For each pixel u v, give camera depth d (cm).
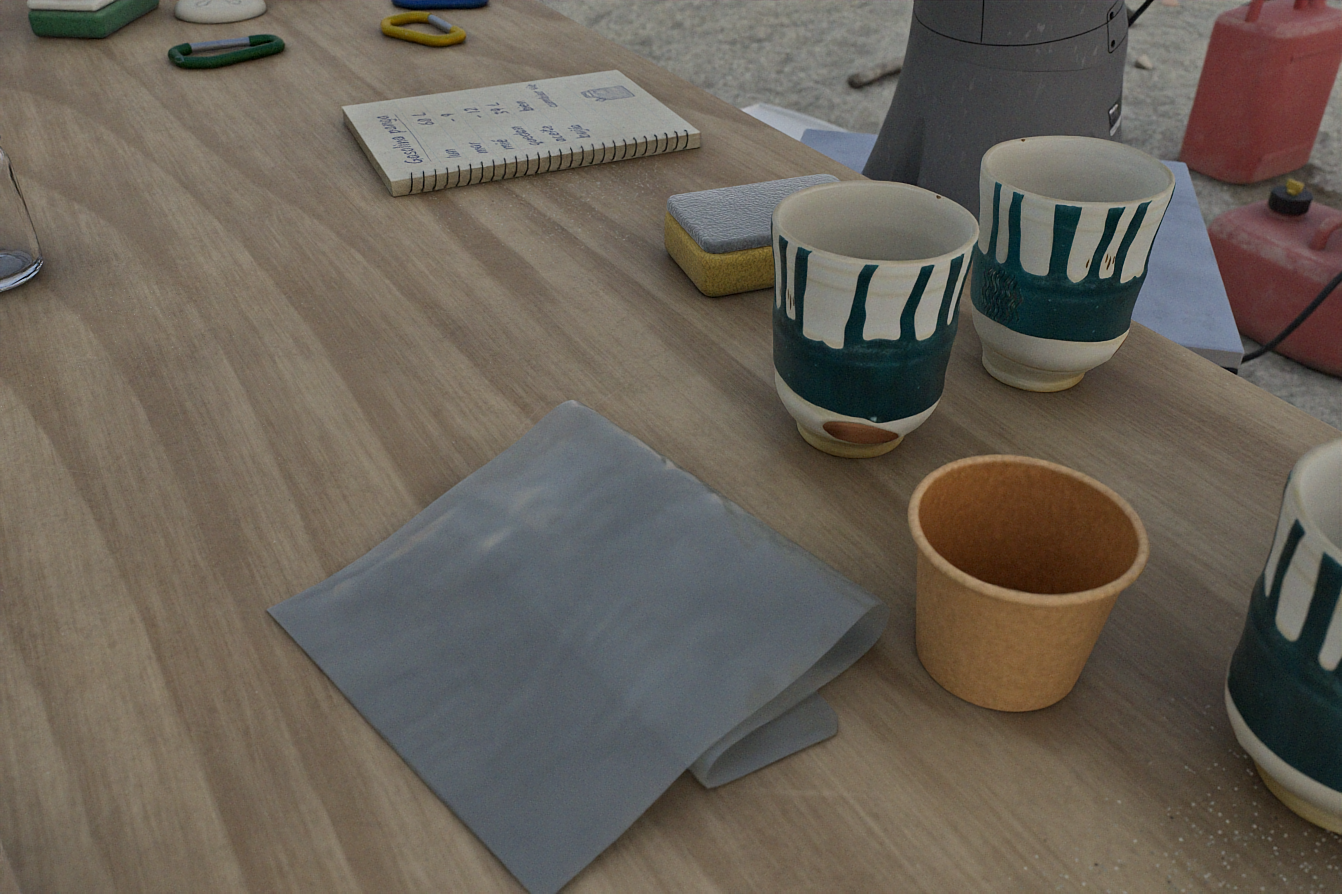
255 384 53.8
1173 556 44.1
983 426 51.3
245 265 63.8
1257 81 255.4
